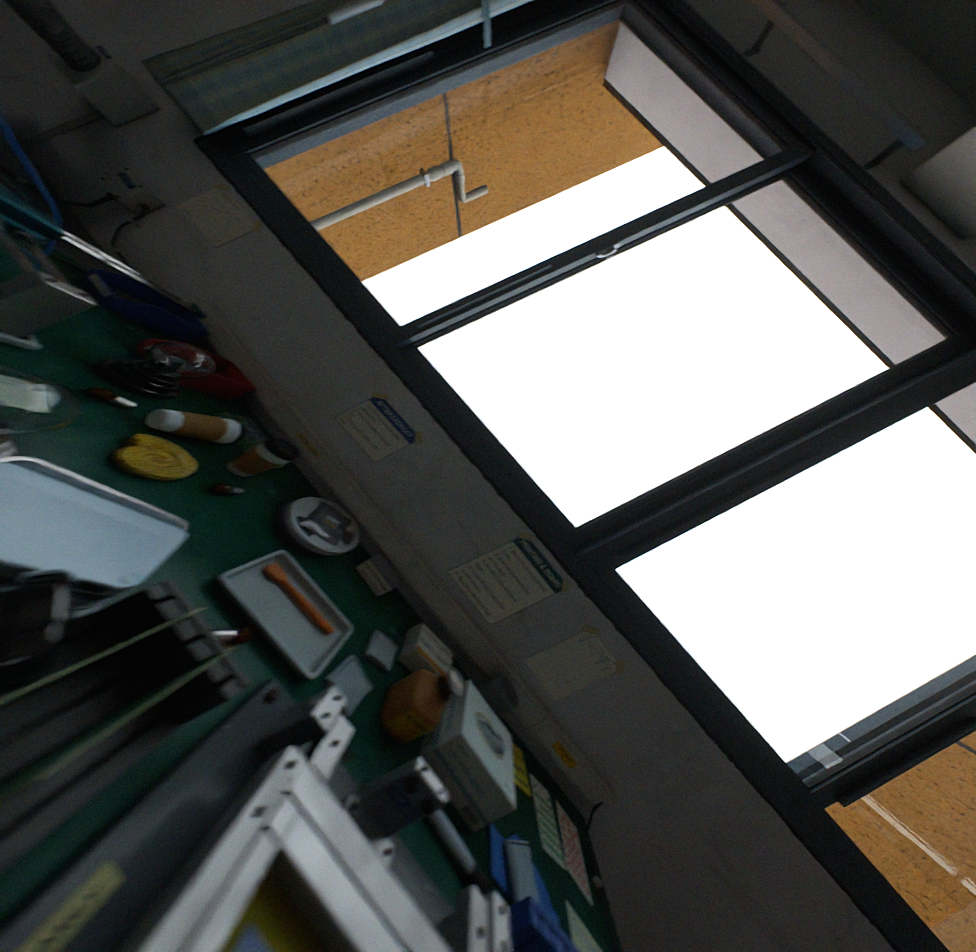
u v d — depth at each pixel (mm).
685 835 606
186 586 298
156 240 713
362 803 272
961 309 756
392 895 209
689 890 597
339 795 267
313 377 686
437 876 298
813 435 688
